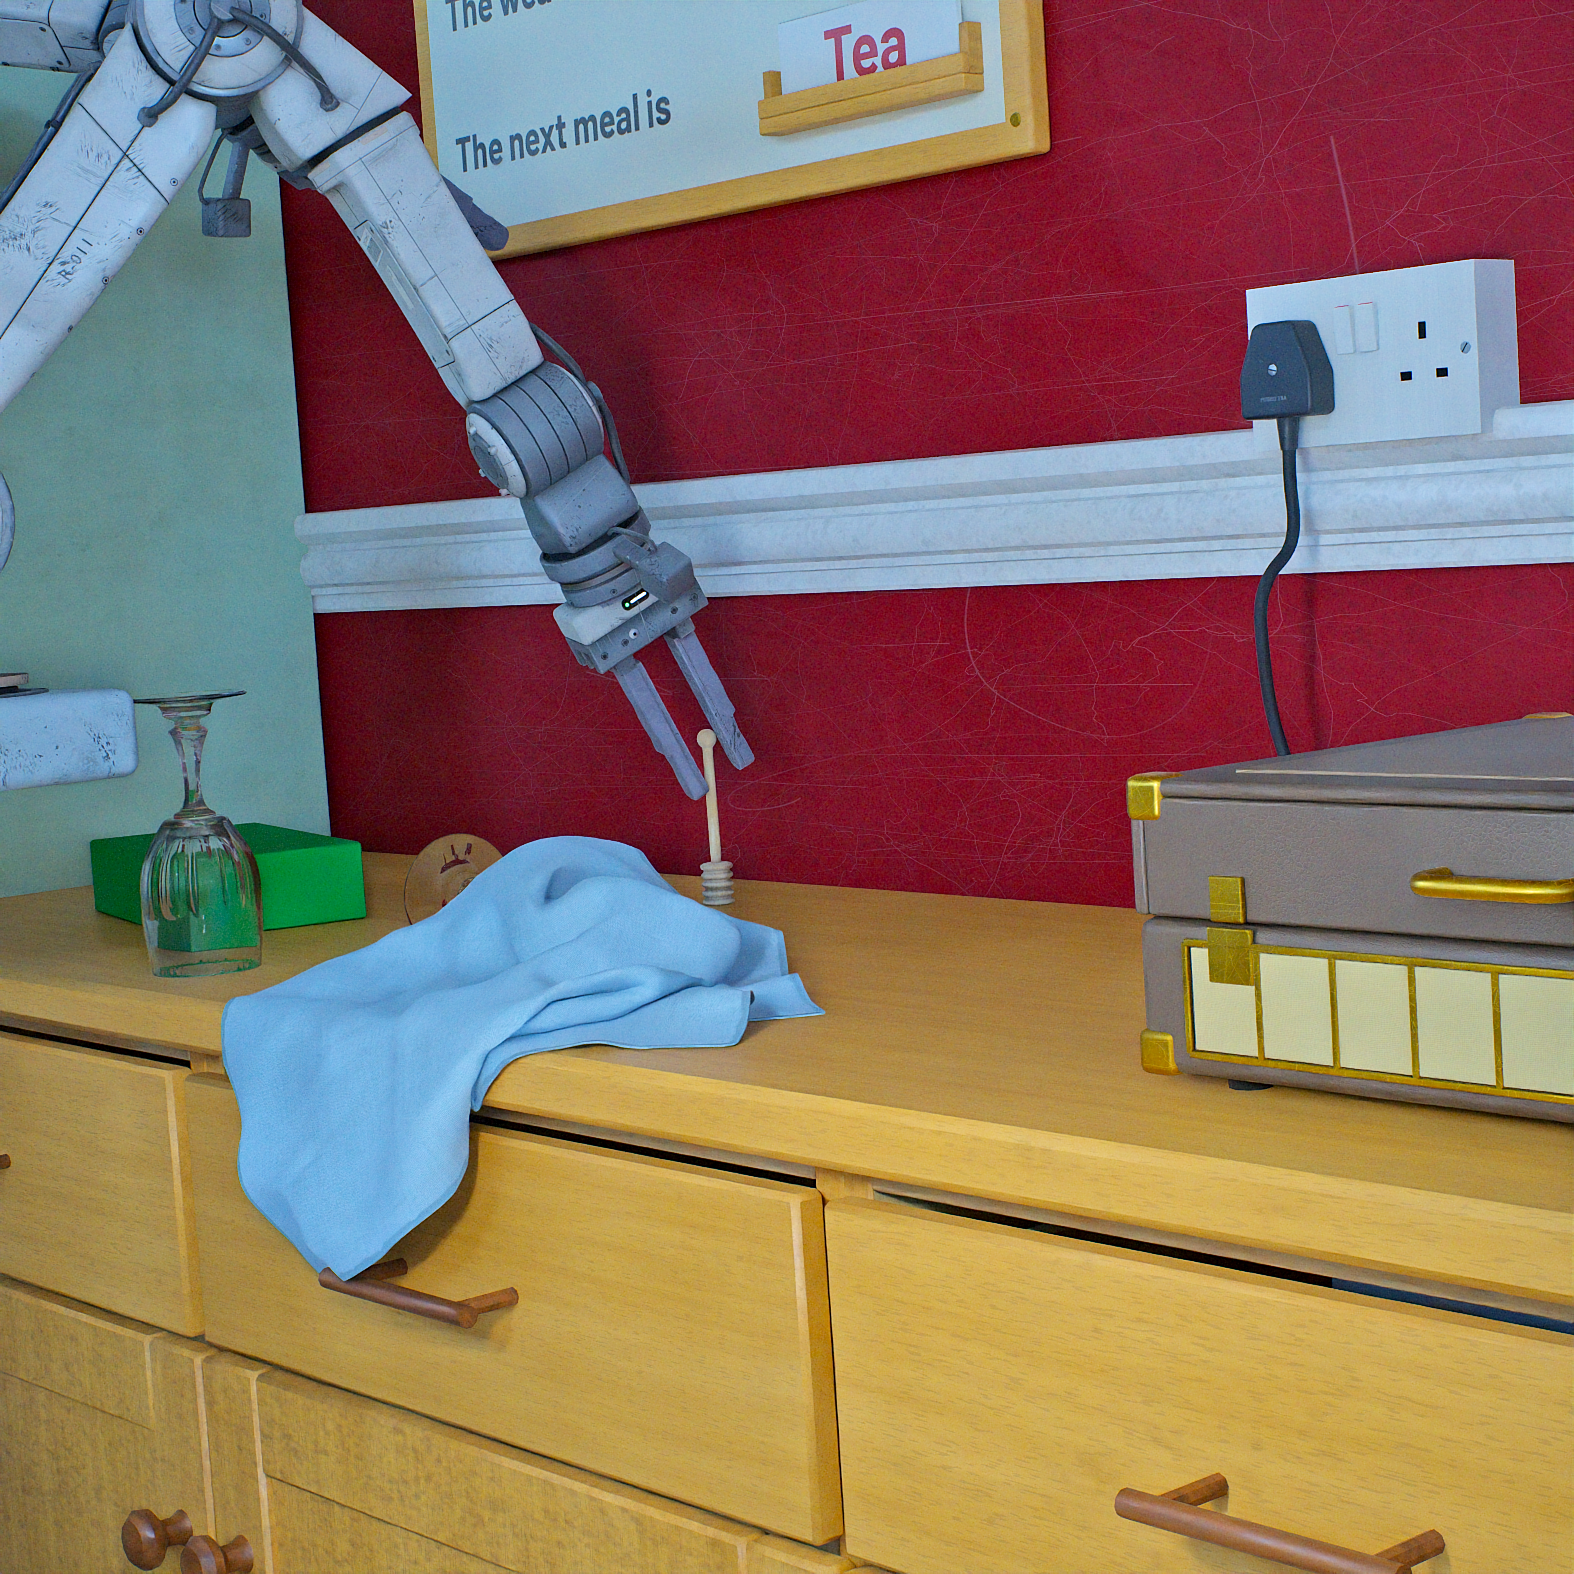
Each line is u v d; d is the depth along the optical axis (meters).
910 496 1.792
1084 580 1.705
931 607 1.815
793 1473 1.255
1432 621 1.530
